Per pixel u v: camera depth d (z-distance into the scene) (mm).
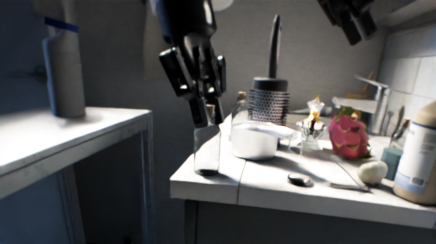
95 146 737
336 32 1110
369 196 463
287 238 494
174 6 371
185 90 399
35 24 1033
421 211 441
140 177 1100
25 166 529
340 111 577
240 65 1207
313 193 452
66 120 815
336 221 471
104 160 1467
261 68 1205
